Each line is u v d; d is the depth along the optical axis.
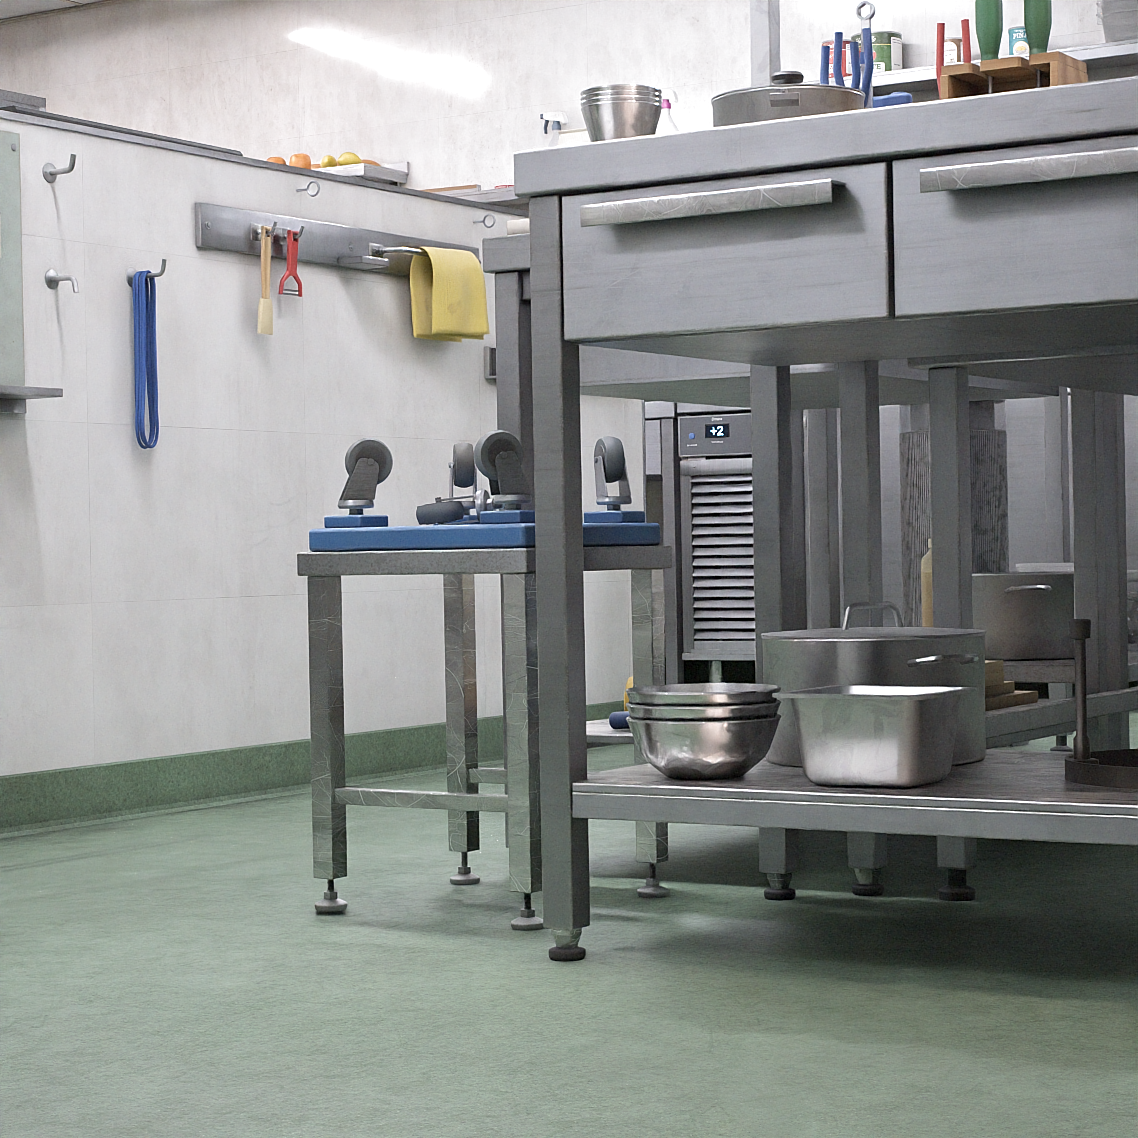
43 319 4.148
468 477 3.306
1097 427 3.898
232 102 8.864
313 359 4.768
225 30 8.875
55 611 4.165
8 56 9.450
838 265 2.536
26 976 2.703
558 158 2.701
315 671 3.127
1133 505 6.382
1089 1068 2.130
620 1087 2.091
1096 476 3.892
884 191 2.507
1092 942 2.794
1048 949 2.752
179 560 4.433
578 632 2.743
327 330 4.806
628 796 2.687
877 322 2.539
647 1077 2.129
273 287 4.667
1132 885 3.245
